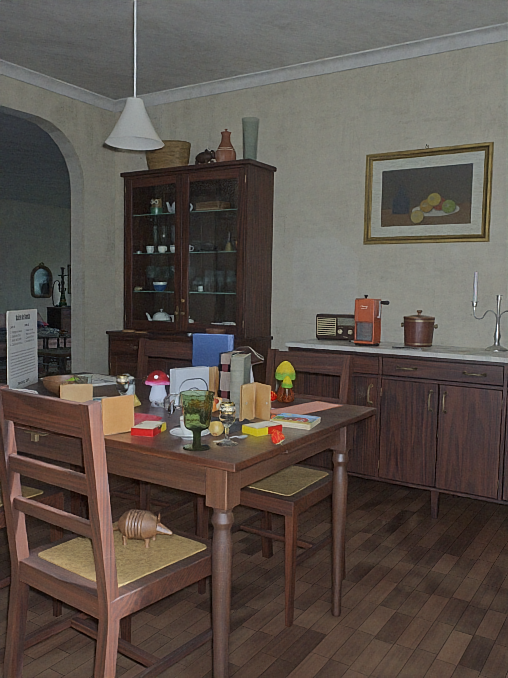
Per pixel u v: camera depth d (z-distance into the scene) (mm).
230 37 3599
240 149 4348
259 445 1691
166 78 4328
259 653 2048
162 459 1704
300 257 4146
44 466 1532
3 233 9913
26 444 2010
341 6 3180
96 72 4232
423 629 2212
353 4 3155
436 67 3606
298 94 4085
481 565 2739
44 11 3302
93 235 4841
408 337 3553
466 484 3179
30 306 10418
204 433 1772
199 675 1926
